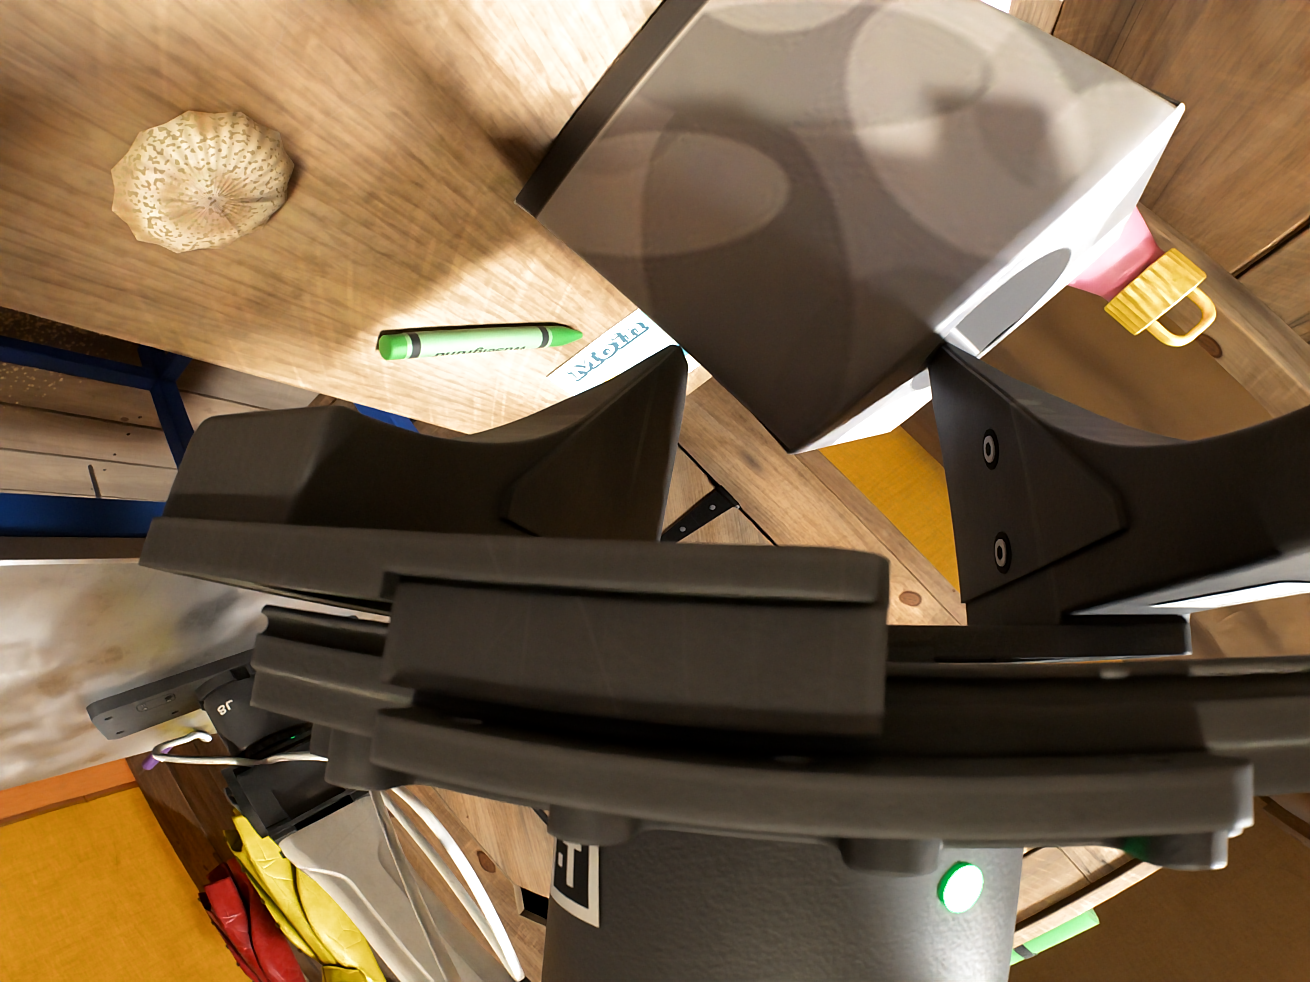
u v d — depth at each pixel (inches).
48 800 40.49
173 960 38.16
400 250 6.16
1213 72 6.88
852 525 30.42
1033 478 3.05
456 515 2.37
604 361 11.48
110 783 47.24
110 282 4.11
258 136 3.81
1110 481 2.24
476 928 34.35
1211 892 36.97
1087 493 2.40
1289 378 9.72
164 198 3.64
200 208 3.89
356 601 2.05
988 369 4.04
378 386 8.04
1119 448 2.14
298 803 11.26
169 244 4.12
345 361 7.17
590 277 8.86
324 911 33.03
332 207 5.09
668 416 5.34
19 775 10.43
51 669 8.45
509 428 3.47
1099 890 23.56
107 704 10.51
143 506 8.94
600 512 3.89
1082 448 2.49
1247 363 10.60
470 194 6.04
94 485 20.87
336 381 7.38
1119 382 22.07
